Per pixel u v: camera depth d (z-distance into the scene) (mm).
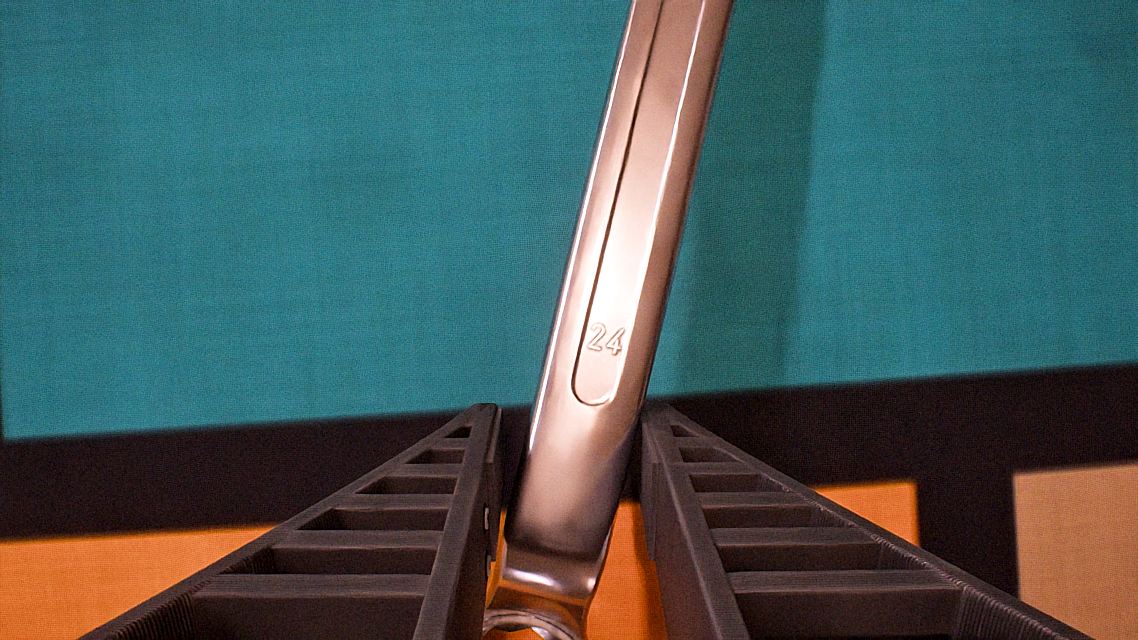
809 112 155
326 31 154
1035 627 75
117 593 154
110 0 154
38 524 154
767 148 155
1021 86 156
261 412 155
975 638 81
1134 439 156
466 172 155
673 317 155
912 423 156
